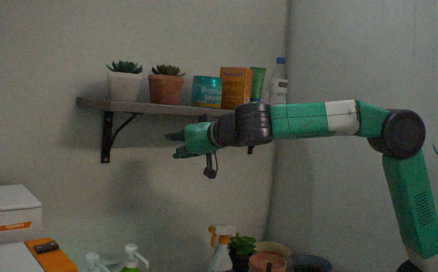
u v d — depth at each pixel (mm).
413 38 1005
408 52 1018
